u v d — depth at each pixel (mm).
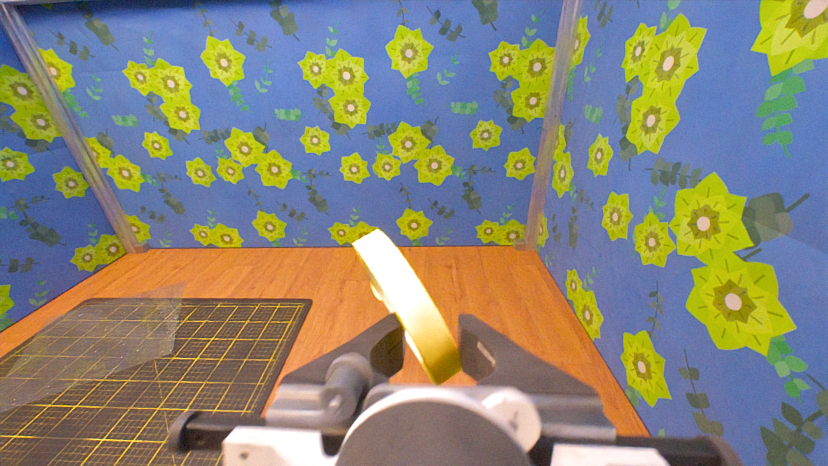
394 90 742
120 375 573
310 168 847
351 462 69
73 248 834
